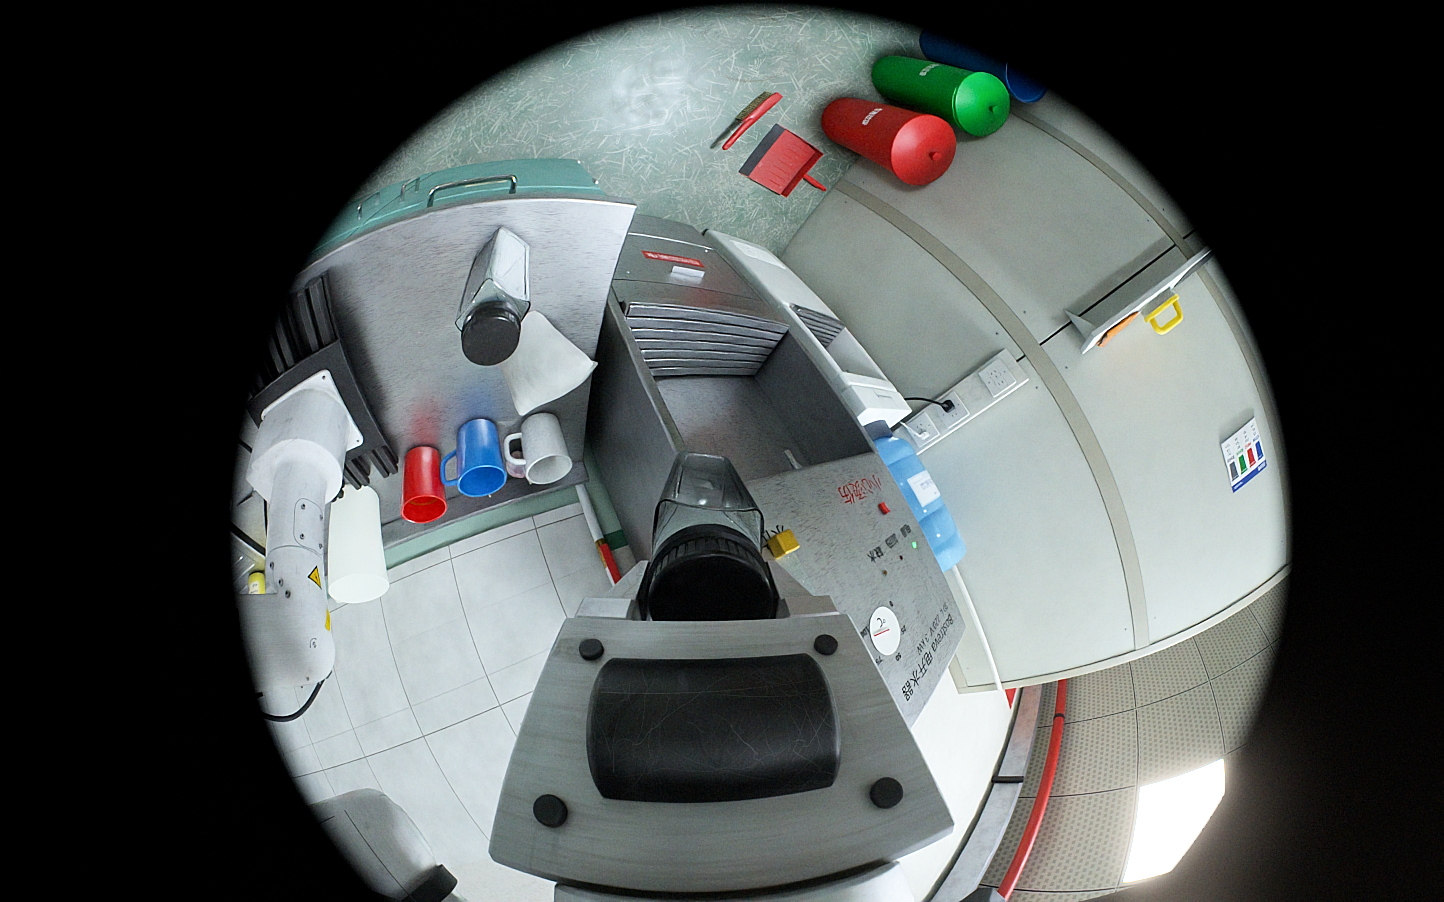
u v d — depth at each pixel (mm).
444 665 330
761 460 616
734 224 791
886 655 368
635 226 520
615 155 353
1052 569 691
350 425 117
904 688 364
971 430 790
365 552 189
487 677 374
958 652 1024
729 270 622
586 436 667
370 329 86
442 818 179
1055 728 1047
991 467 778
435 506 306
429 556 374
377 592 230
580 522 584
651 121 278
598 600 88
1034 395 603
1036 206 292
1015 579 799
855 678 64
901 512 524
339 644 173
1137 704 707
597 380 474
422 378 193
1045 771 848
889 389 802
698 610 97
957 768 893
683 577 91
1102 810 406
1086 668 606
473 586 416
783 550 320
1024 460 690
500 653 405
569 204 144
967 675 1008
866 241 753
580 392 412
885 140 323
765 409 692
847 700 59
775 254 1010
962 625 510
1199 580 245
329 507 152
